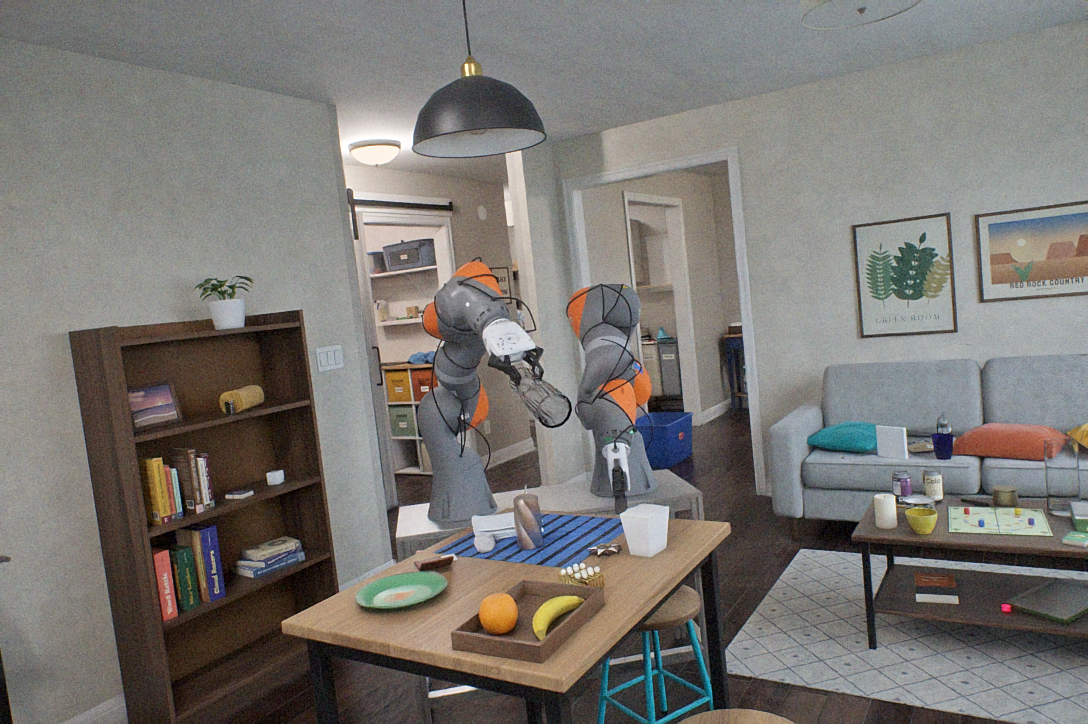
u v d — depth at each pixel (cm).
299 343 324.4
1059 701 233.7
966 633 281.5
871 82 426.7
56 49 274.4
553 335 526.3
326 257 375.2
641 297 864.3
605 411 208.4
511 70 358.1
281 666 308.4
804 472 385.7
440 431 256.3
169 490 276.5
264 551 312.9
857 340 446.9
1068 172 385.2
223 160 329.5
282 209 354.4
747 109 463.7
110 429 264.4
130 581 269.6
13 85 262.0
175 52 290.2
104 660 277.9
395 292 699.4
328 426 371.0
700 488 518.4
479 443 646.9
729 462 582.6
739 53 370.0
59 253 271.8
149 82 303.1
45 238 268.2
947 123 410.0
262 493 306.2
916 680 253.8
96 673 275.3
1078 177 383.3
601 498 265.1
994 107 398.1
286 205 356.4
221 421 289.3
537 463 651.0
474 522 209.0
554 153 536.3
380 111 405.7
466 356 238.5
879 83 424.7
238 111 337.0
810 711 243.5
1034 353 402.0
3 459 254.0
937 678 253.6
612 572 171.7
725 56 372.5
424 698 249.6
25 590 257.5
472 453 262.6
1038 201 393.1
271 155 350.7
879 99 425.7
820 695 252.0
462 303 189.2
